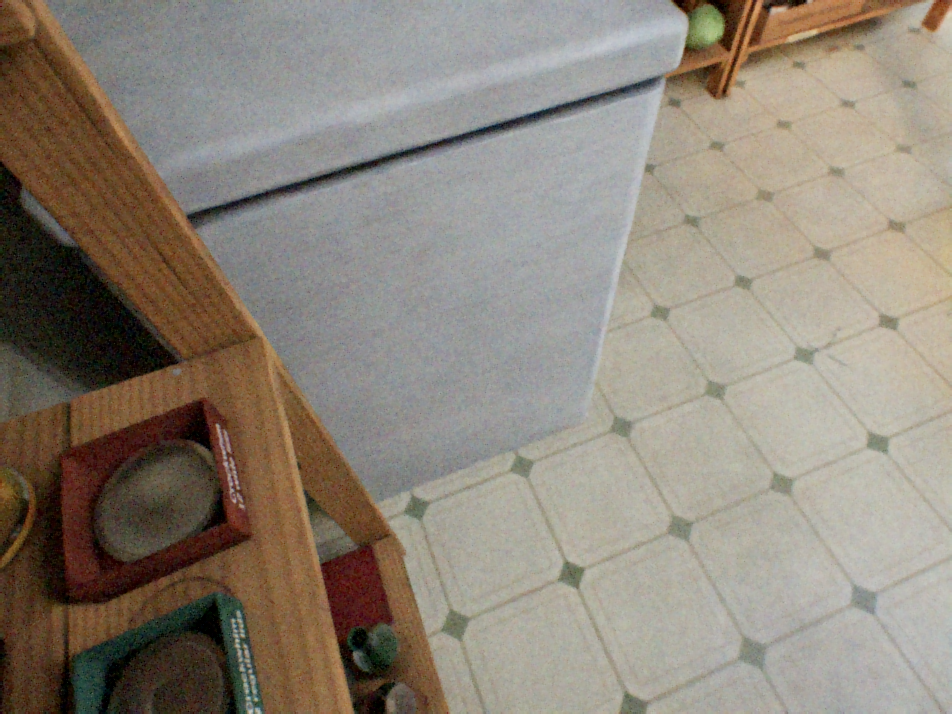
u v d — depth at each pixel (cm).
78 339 78.5
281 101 46.8
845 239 145.7
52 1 58.1
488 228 61.9
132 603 36.1
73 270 84.0
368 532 92.5
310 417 59.3
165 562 35.3
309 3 55.1
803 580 103.6
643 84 56.1
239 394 43.8
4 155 29.4
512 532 111.0
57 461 41.6
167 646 32.9
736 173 160.7
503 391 93.6
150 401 43.9
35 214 43.0
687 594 103.4
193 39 52.7
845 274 139.8
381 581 92.4
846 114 171.6
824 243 145.4
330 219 53.2
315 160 47.8
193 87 48.5
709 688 95.6
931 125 167.0
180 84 48.9
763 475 114.3
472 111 49.6
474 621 103.0
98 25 55.0
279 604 35.6
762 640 98.9
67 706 33.6
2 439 42.8
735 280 140.7
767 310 135.4
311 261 56.4
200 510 37.8
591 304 82.2
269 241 52.6
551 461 118.3
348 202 52.4
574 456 118.6
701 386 125.7
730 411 122.1
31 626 35.7
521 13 52.0
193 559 36.6
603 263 75.1
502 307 74.6
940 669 95.2
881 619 99.6
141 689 31.9
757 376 126.2
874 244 144.4
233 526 35.4
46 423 43.4
